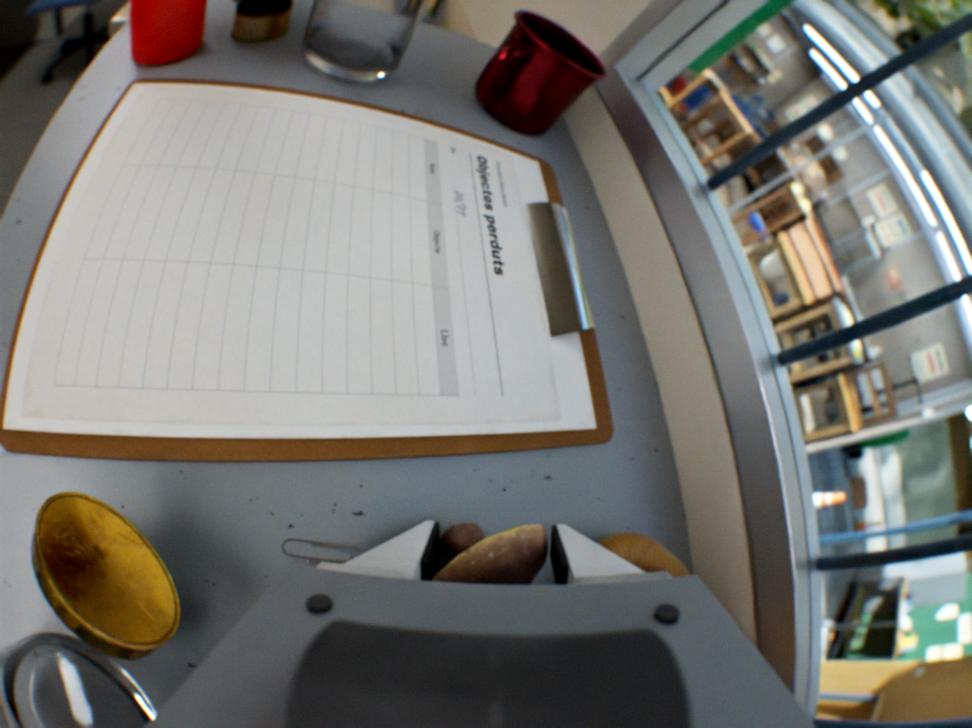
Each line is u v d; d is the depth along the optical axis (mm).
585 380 230
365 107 209
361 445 156
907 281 3303
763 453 203
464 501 176
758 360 209
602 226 301
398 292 183
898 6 2914
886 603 2923
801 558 187
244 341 140
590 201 304
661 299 272
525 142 285
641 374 268
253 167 159
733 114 3114
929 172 1836
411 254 193
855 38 1542
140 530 104
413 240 196
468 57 294
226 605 113
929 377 3126
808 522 204
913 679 1234
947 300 124
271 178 163
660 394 278
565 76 228
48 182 99
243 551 123
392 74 236
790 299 4238
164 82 139
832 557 193
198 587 110
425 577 124
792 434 216
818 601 196
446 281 199
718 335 228
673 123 285
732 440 227
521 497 191
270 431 138
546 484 201
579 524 204
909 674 1284
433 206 209
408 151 213
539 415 205
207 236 141
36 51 556
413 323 183
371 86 221
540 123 275
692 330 251
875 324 170
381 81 228
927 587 2445
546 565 187
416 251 195
